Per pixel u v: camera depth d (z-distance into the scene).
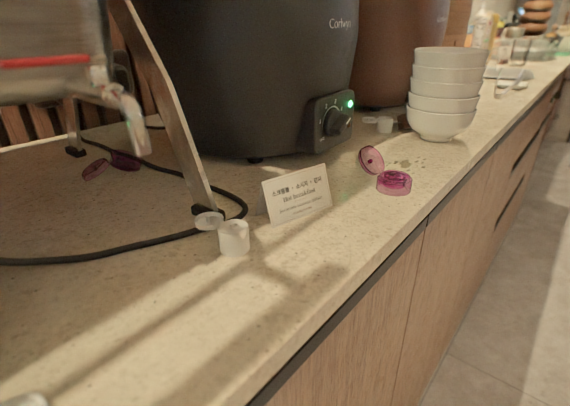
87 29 0.259
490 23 1.452
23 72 0.239
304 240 0.357
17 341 0.249
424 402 1.136
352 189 0.460
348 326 0.411
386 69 0.743
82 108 0.703
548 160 2.988
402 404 0.863
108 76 0.239
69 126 0.554
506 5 3.019
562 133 3.404
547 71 1.361
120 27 0.371
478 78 0.557
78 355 0.238
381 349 0.557
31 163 0.552
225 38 0.417
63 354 0.238
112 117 0.753
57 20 0.242
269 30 0.418
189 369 0.228
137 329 0.257
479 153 0.592
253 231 0.373
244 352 0.239
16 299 0.286
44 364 0.232
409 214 0.402
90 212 0.412
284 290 0.293
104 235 0.368
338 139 0.546
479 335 1.371
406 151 0.585
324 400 0.419
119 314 0.270
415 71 0.587
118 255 0.337
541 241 1.931
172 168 0.529
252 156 0.514
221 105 0.463
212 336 0.251
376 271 0.428
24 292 0.293
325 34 0.451
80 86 0.246
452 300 1.027
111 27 0.702
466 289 1.220
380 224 0.383
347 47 0.497
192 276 0.309
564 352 1.302
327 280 0.303
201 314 0.270
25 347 0.244
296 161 0.549
